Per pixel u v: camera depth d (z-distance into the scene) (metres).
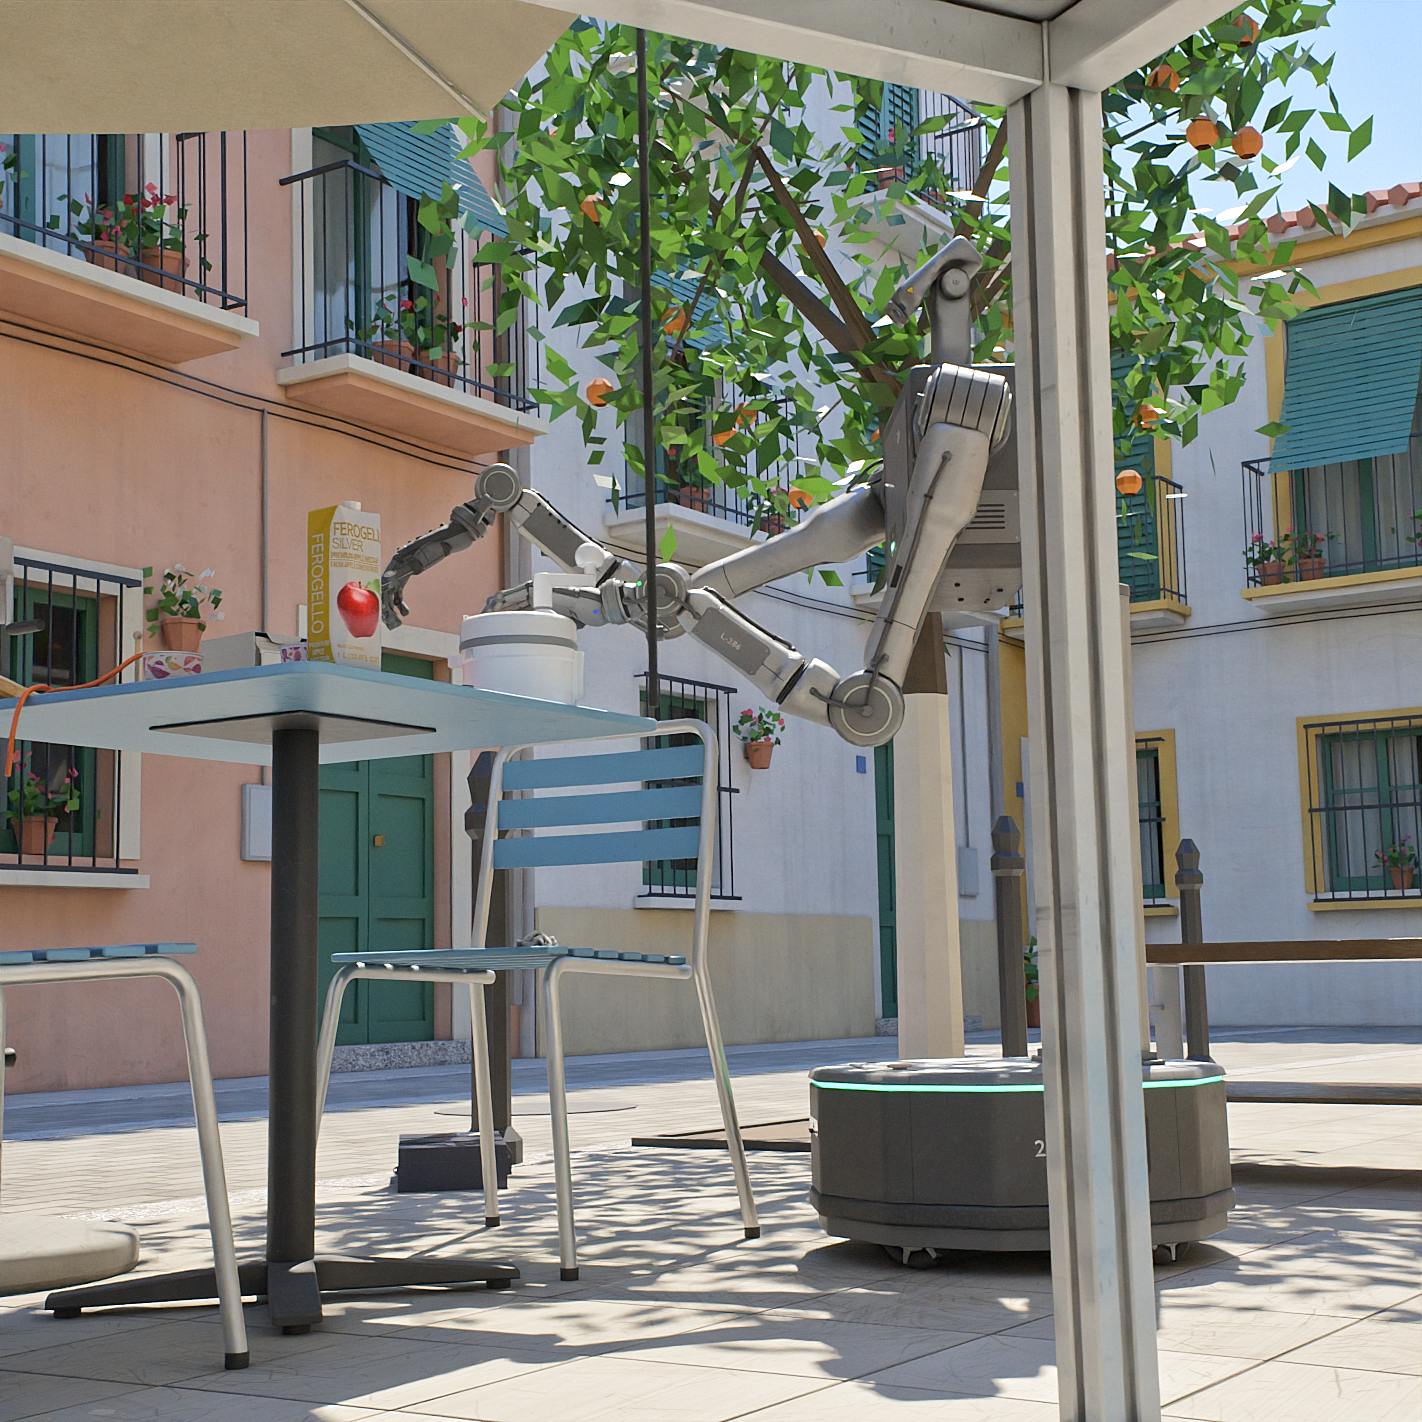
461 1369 2.151
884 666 2.863
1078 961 1.162
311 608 2.399
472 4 3.857
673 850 3.276
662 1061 10.997
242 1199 4.032
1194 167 5.542
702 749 3.291
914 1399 1.945
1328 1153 4.591
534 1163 4.663
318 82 4.149
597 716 2.737
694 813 3.274
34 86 4.173
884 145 6.199
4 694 2.651
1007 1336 2.276
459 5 3.873
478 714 2.665
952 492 2.821
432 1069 10.617
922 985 5.207
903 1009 5.242
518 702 2.595
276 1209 2.659
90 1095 8.824
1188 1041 8.194
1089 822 1.175
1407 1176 4.058
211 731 2.739
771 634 2.923
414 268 5.207
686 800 3.285
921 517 2.827
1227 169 5.044
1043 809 1.195
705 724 3.302
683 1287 2.688
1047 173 1.218
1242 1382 2.011
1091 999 1.162
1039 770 1.200
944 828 5.258
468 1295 2.667
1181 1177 2.791
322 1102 3.039
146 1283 2.611
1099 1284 1.141
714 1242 3.148
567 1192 2.800
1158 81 5.014
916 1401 1.935
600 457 5.415
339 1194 4.074
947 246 3.125
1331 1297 2.534
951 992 5.217
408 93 4.182
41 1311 2.664
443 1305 2.590
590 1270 2.870
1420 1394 1.955
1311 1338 2.253
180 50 4.069
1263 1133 5.190
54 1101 8.392
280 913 2.704
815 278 6.261
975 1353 2.177
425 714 2.654
